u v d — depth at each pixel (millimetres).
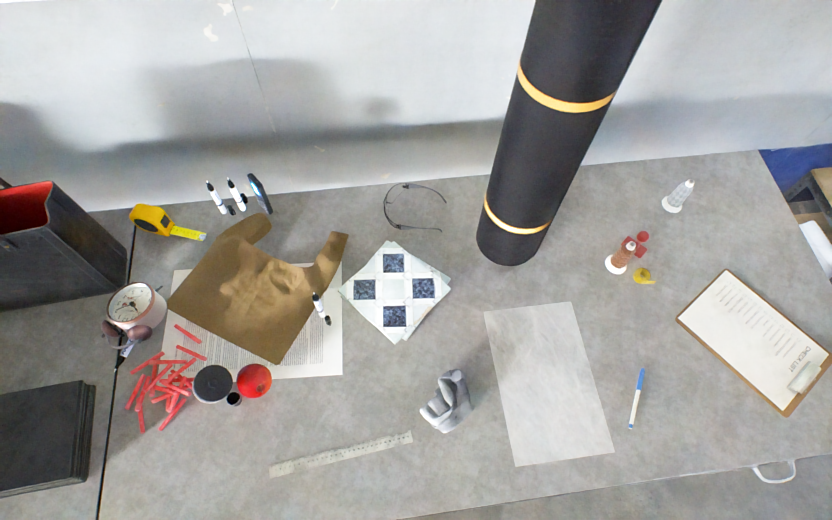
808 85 1679
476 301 1266
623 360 1211
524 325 1241
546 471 1094
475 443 1114
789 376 1204
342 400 1145
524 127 881
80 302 1228
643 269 1307
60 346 1178
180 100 1375
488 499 1065
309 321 1226
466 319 1243
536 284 1293
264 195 1276
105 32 1169
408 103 1503
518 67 836
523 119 872
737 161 1497
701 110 1719
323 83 1392
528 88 816
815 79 1657
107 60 1235
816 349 1237
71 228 1058
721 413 1163
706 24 1393
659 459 1113
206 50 1249
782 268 1340
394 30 1273
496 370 1188
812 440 1144
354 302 1233
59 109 1345
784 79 1637
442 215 1375
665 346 1231
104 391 1136
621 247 1253
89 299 1232
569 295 1282
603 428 1138
